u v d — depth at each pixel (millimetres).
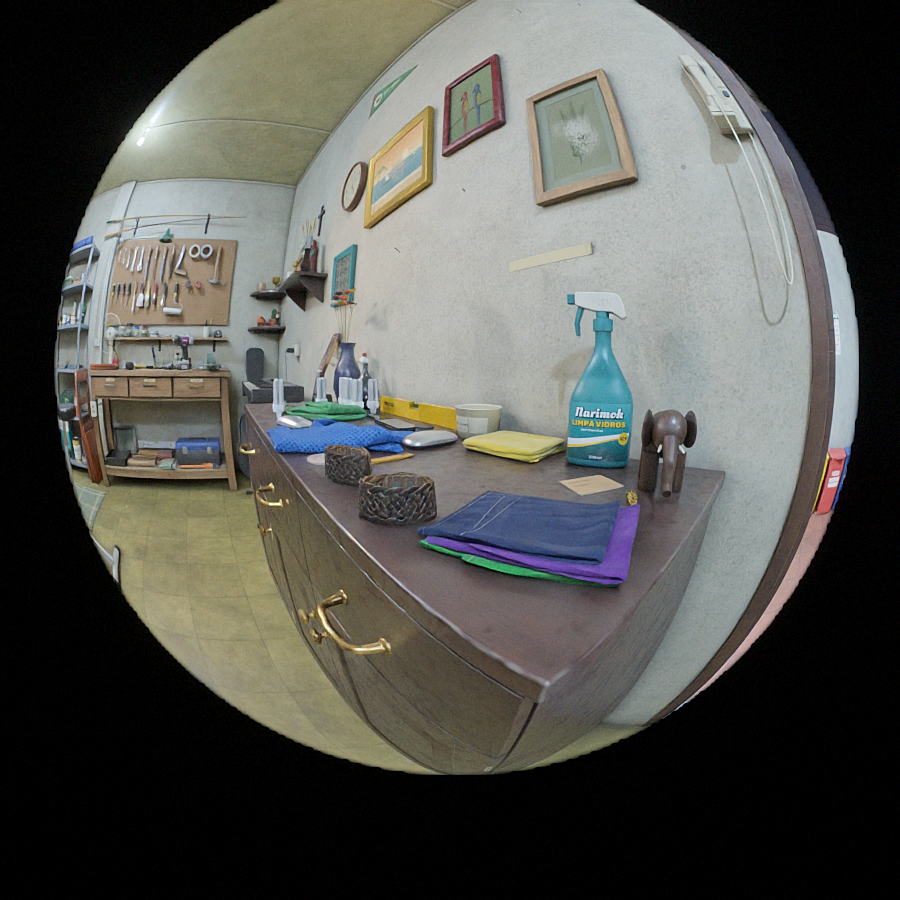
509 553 240
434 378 1012
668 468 329
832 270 1040
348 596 321
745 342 396
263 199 2652
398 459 571
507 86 762
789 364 327
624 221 560
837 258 912
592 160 589
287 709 452
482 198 856
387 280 1241
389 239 1241
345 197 1603
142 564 828
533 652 145
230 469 2150
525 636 161
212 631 693
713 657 296
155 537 1141
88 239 1142
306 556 461
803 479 274
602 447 506
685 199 456
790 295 318
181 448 1976
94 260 1455
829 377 250
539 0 590
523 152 740
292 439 562
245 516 1787
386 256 1254
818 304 261
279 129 1864
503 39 751
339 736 396
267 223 2710
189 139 1527
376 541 287
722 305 427
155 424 2093
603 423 506
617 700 363
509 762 150
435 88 1042
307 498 403
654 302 527
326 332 1765
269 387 1763
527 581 226
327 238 1842
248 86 1248
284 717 396
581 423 526
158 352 2123
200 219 2209
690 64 297
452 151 940
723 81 275
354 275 1478
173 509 1556
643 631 261
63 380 1167
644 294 541
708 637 340
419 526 326
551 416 701
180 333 2264
